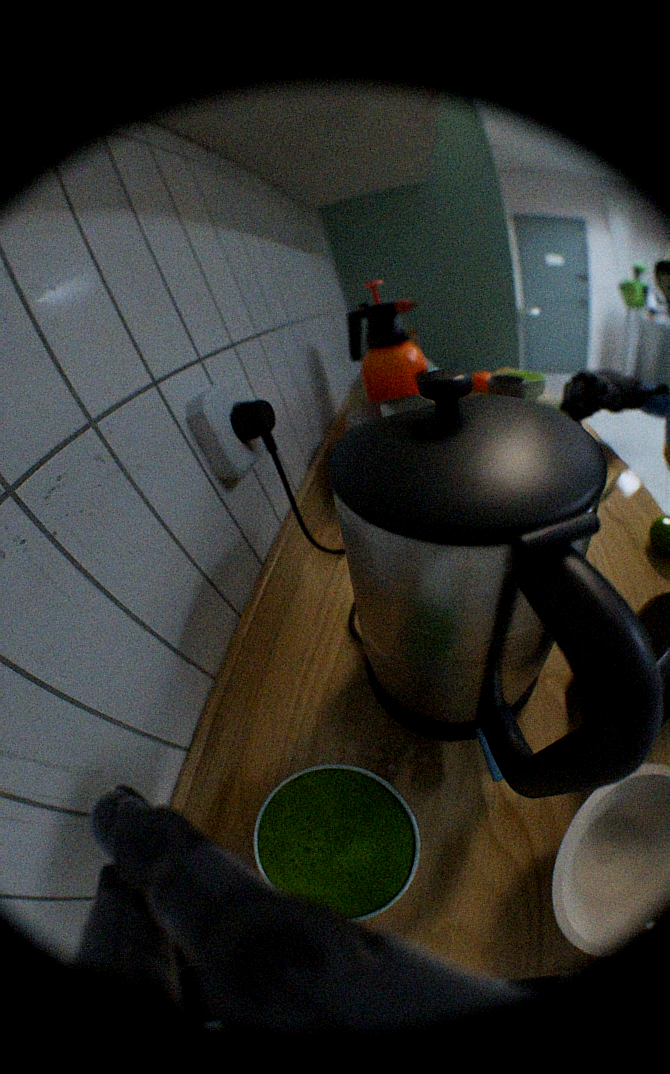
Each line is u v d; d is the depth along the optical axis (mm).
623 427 1752
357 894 104
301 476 432
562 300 2165
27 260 65
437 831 160
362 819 136
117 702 152
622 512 290
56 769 101
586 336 2359
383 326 394
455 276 603
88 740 126
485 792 169
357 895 103
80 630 135
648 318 1764
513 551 78
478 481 84
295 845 131
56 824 88
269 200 297
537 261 1932
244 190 232
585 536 67
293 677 288
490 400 121
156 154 96
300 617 338
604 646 50
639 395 303
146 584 185
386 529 96
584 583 60
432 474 92
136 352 161
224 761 218
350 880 111
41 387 103
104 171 70
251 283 287
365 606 147
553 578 68
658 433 1573
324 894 107
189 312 202
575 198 1128
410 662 143
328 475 119
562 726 179
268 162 215
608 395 310
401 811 134
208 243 202
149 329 167
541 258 1884
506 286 578
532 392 501
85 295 110
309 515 416
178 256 172
